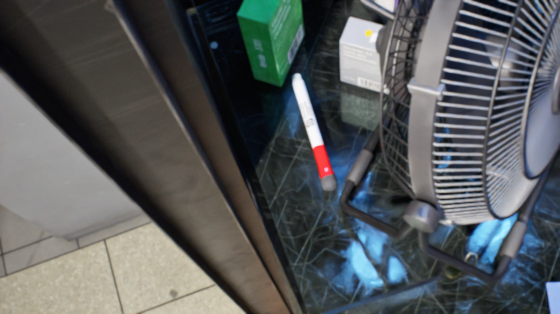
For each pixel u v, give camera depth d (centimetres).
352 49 61.3
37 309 163.2
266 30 58.5
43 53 36.8
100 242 168.6
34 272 167.0
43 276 166.4
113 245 168.0
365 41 60.7
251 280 103.0
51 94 40.5
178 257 165.3
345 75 66.6
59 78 39.3
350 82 67.6
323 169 62.7
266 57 63.4
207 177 60.5
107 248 168.1
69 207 150.6
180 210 65.6
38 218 150.0
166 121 48.5
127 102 44.4
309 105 66.1
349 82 67.6
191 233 73.0
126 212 164.9
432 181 42.7
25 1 32.8
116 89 42.5
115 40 38.0
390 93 45.8
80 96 41.8
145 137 49.6
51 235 170.6
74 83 40.3
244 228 75.0
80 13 34.9
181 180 59.1
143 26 38.2
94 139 47.2
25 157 124.1
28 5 33.1
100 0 34.6
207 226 72.8
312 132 64.7
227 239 79.6
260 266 97.1
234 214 65.8
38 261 168.1
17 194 136.1
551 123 47.3
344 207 60.3
